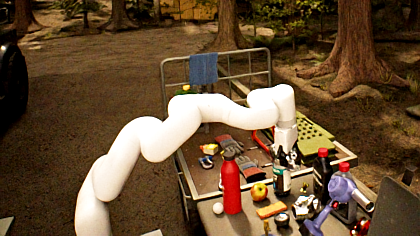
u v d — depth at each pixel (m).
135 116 4.315
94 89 5.401
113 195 0.945
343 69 5.165
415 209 0.941
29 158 3.186
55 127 3.931
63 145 3.483
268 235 1.187
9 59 4.167
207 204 1.419
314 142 2.065
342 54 5.370
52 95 5.089
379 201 1.068
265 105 1.096
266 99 1.125
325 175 1.370
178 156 2.093
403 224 0.965
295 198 1.446
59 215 2.372
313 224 1.172
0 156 3.208
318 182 1.405
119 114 4.376
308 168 1.919
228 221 1.308
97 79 5.954
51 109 4.505
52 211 2.414
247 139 2.315
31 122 4.059
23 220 2.305
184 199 2.194
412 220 0.940
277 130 1.196
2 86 3.878
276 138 1.200
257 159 2.045
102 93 5.208
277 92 1.155
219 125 2.553
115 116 4.307
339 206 1.286
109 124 4.057
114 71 6.488
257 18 7.687
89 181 1.028
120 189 0.961
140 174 2.971
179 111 0.960
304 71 5.713
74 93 5.196
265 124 1.079
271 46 7.627
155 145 0.923
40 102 4.774
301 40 7.958
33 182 2.782
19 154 3.258
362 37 5.255
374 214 1.069
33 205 2.475
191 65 2.891
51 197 2.584
